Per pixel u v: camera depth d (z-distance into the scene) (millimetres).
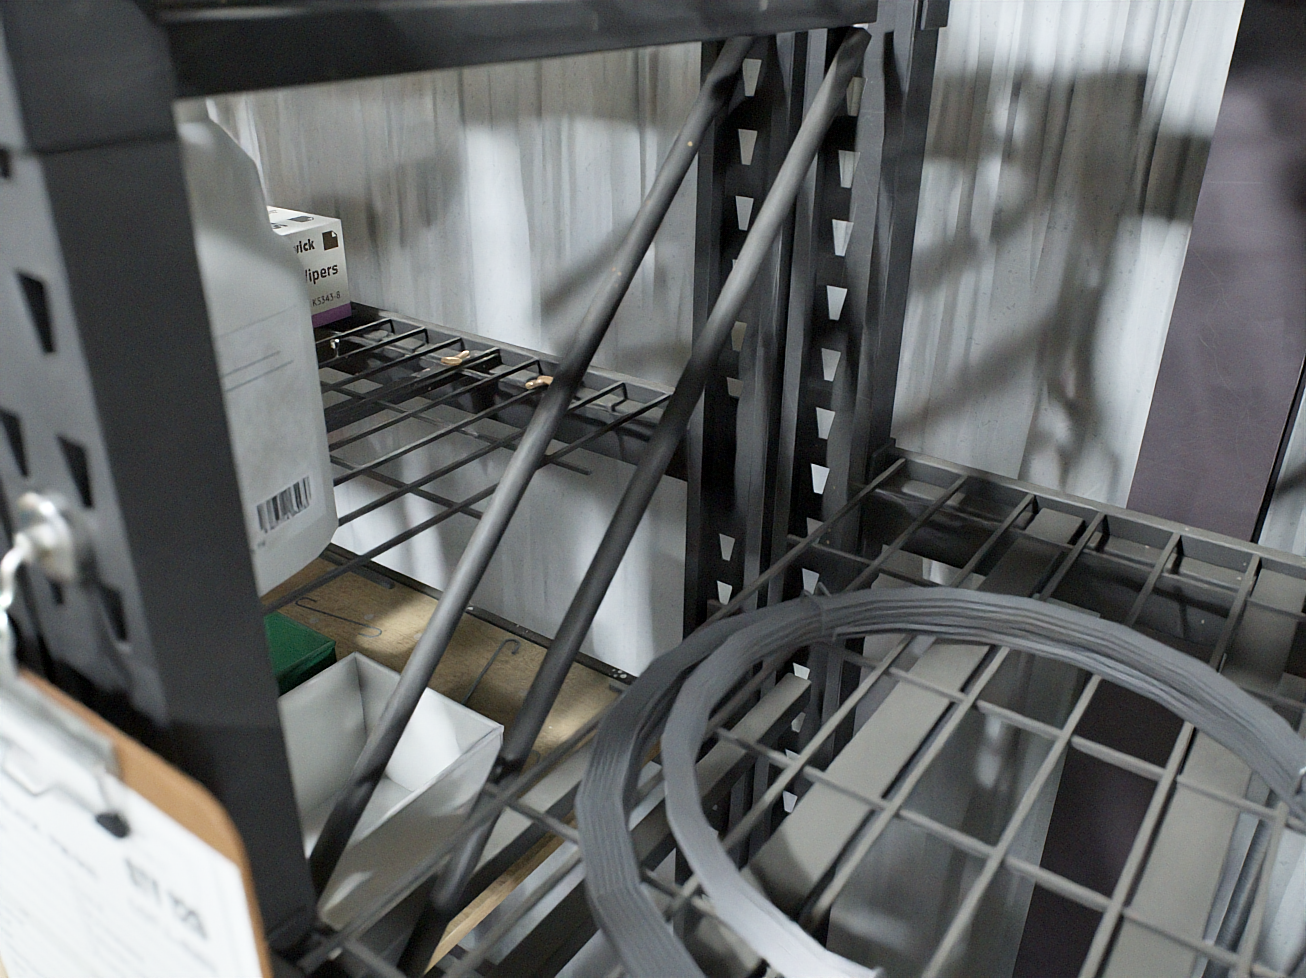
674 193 724
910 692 591
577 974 1950
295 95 1525
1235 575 723
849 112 1077
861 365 804
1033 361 1056
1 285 315
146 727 443
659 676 557
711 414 942
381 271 1556
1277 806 851
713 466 972
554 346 1415
